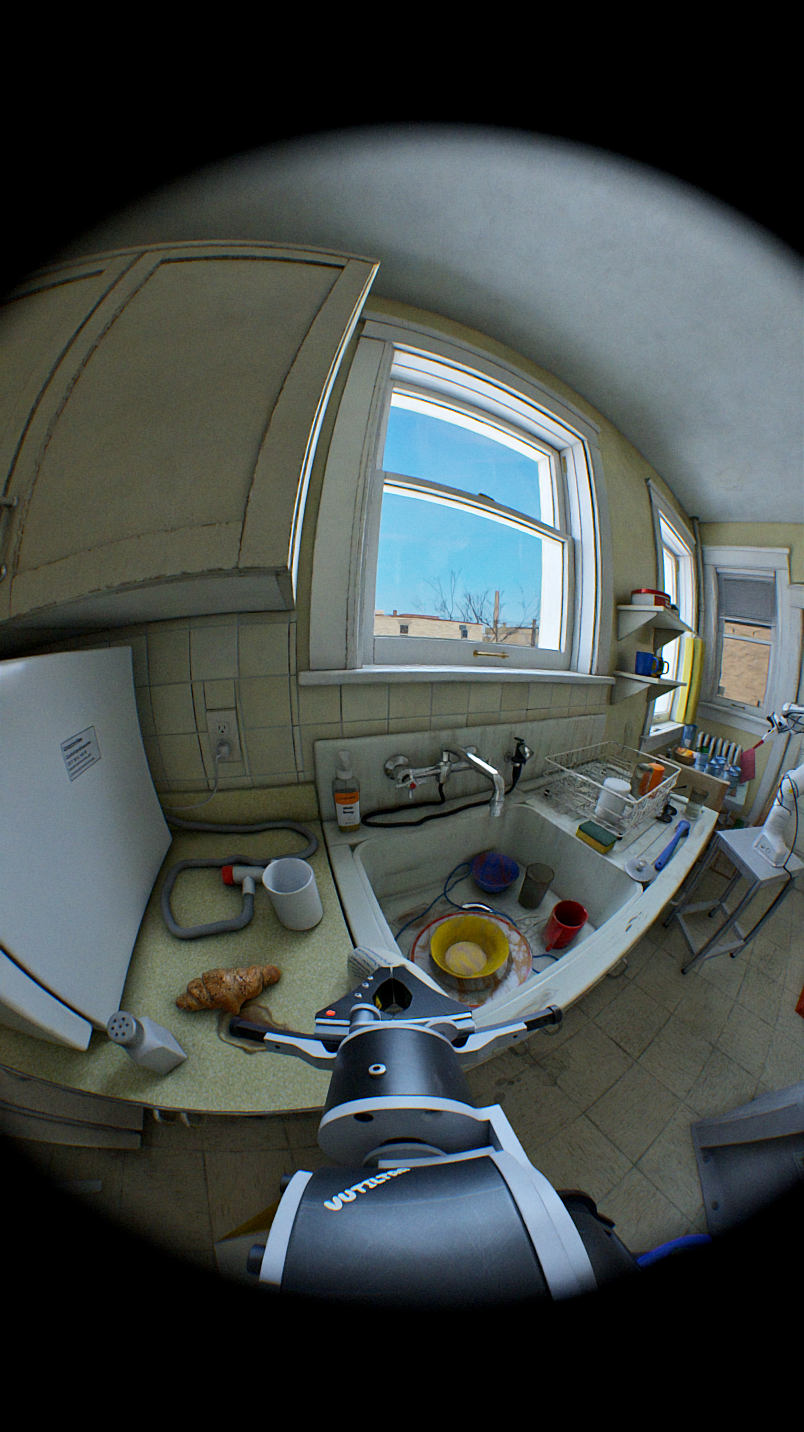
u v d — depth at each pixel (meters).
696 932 0.805
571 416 0.630
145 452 0.109
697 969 0.588
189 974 0.195
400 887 0.636
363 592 0.583
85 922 0.110
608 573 0.881
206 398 0.112
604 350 0.302
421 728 0.720
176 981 0.174
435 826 0.648
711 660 1.524
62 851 0.118
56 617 0.134
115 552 0.134
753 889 0.459
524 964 0.404
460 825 0.671
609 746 1.178
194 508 0.168
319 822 0.634
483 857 0.721
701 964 0.602
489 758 0.675
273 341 0.101
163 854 0.379
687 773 0.963
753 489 0.554
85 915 0.115
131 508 0.130
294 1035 0.073
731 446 0.403
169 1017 0.117
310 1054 0.061
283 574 0.240
